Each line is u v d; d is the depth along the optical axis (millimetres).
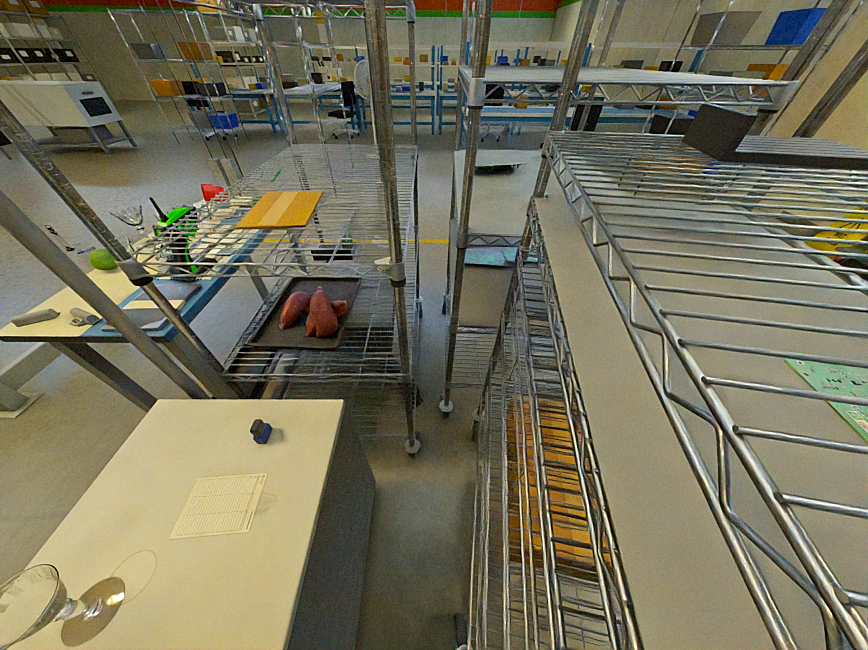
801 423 248
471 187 671
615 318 345
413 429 1136
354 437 862
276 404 741
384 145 437
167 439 673
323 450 657
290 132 1299
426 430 1445
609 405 259
